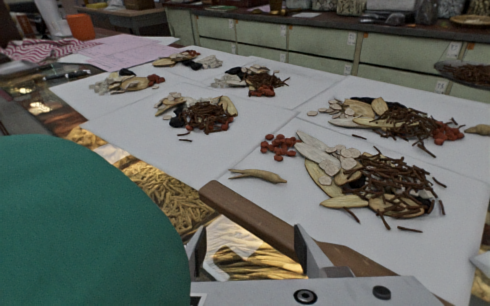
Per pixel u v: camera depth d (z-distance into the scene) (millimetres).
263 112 564
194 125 510
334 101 577
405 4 1441
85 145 754
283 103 596
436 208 332
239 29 2088
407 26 1395
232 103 587
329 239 302
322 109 550
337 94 621
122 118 572
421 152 425
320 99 603
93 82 769
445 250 284
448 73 696
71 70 1459
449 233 301
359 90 634
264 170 386
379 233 306
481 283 434
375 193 328
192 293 98
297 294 97
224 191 281
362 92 624
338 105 540
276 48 1997
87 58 970
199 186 385
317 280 105
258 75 666
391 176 343
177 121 528
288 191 368
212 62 835
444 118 508
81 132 826
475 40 1213
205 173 408
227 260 425
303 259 155
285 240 228
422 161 407
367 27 1478
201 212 577
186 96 653
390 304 91
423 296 95
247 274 409
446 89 1395
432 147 434
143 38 1196
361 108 529
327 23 1610
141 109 604
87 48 1090
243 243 438
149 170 622
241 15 1996
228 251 444
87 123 561
